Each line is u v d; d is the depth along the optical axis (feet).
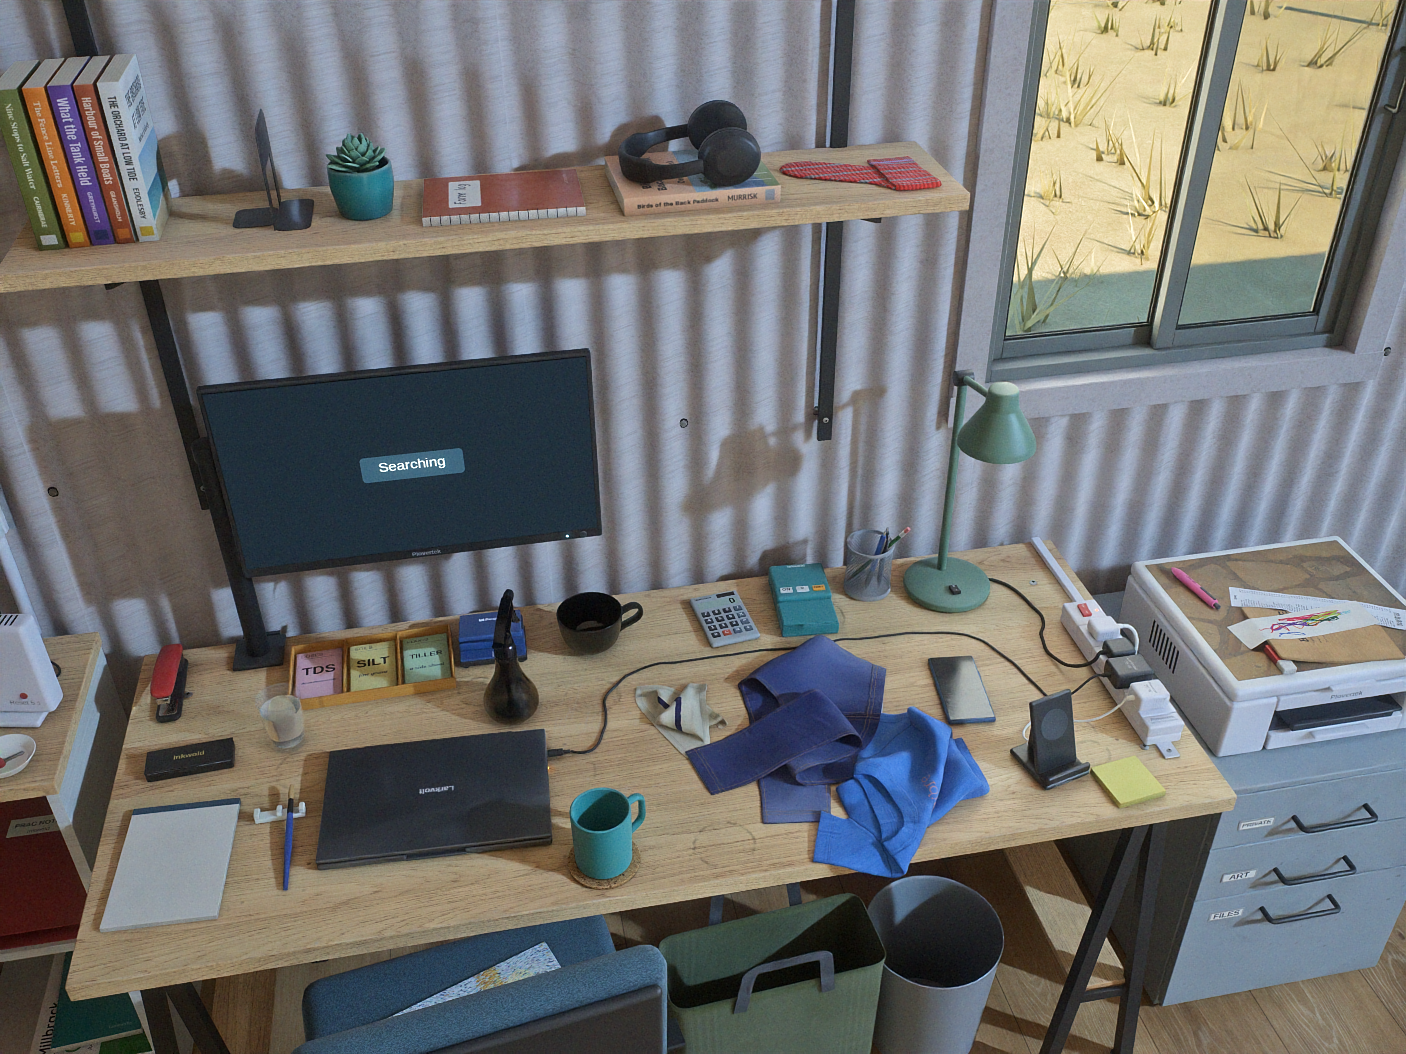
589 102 5.986
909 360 7.140
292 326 6.314
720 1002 6.772
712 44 5.943
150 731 6.591
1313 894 7.480
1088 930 6.929
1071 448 7.669
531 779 6.183
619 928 8.517
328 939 5.528
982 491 7.736
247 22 5.514
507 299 6.430
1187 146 6.949
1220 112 6.761
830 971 6.839
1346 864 7.377
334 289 6.268
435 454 6.202
